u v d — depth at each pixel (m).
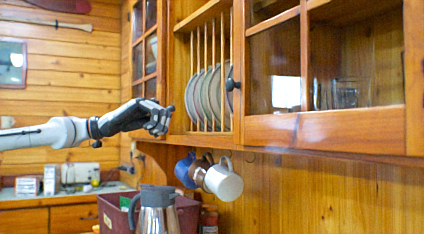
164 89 1.293
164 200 0.997
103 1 3.356
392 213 0.828
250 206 1.355
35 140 0.975
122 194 1.602
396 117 0.459
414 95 0.438
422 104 0.427
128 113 0.970
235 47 0.822
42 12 3.128
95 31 3.315
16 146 0.981
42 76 3.111
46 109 3.116
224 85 1.072
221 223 1.555
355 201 0.922
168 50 1.284
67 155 3.176
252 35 0.775
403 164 0.472
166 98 1.293
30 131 0.967
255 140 0.743
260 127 0.728
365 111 0.501
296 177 1.126
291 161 1.149
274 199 1.224
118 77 3.391
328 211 1.004
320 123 0.578
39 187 2.743
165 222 0.988
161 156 1.773
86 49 3.275
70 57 3.217
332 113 0.556
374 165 0.873
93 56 3.300
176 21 1.307
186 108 1.238
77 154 3.212
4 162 2.967
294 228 1.130
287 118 0.652
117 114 0.965
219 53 1.379
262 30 0.737
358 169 0.915
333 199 0.988
